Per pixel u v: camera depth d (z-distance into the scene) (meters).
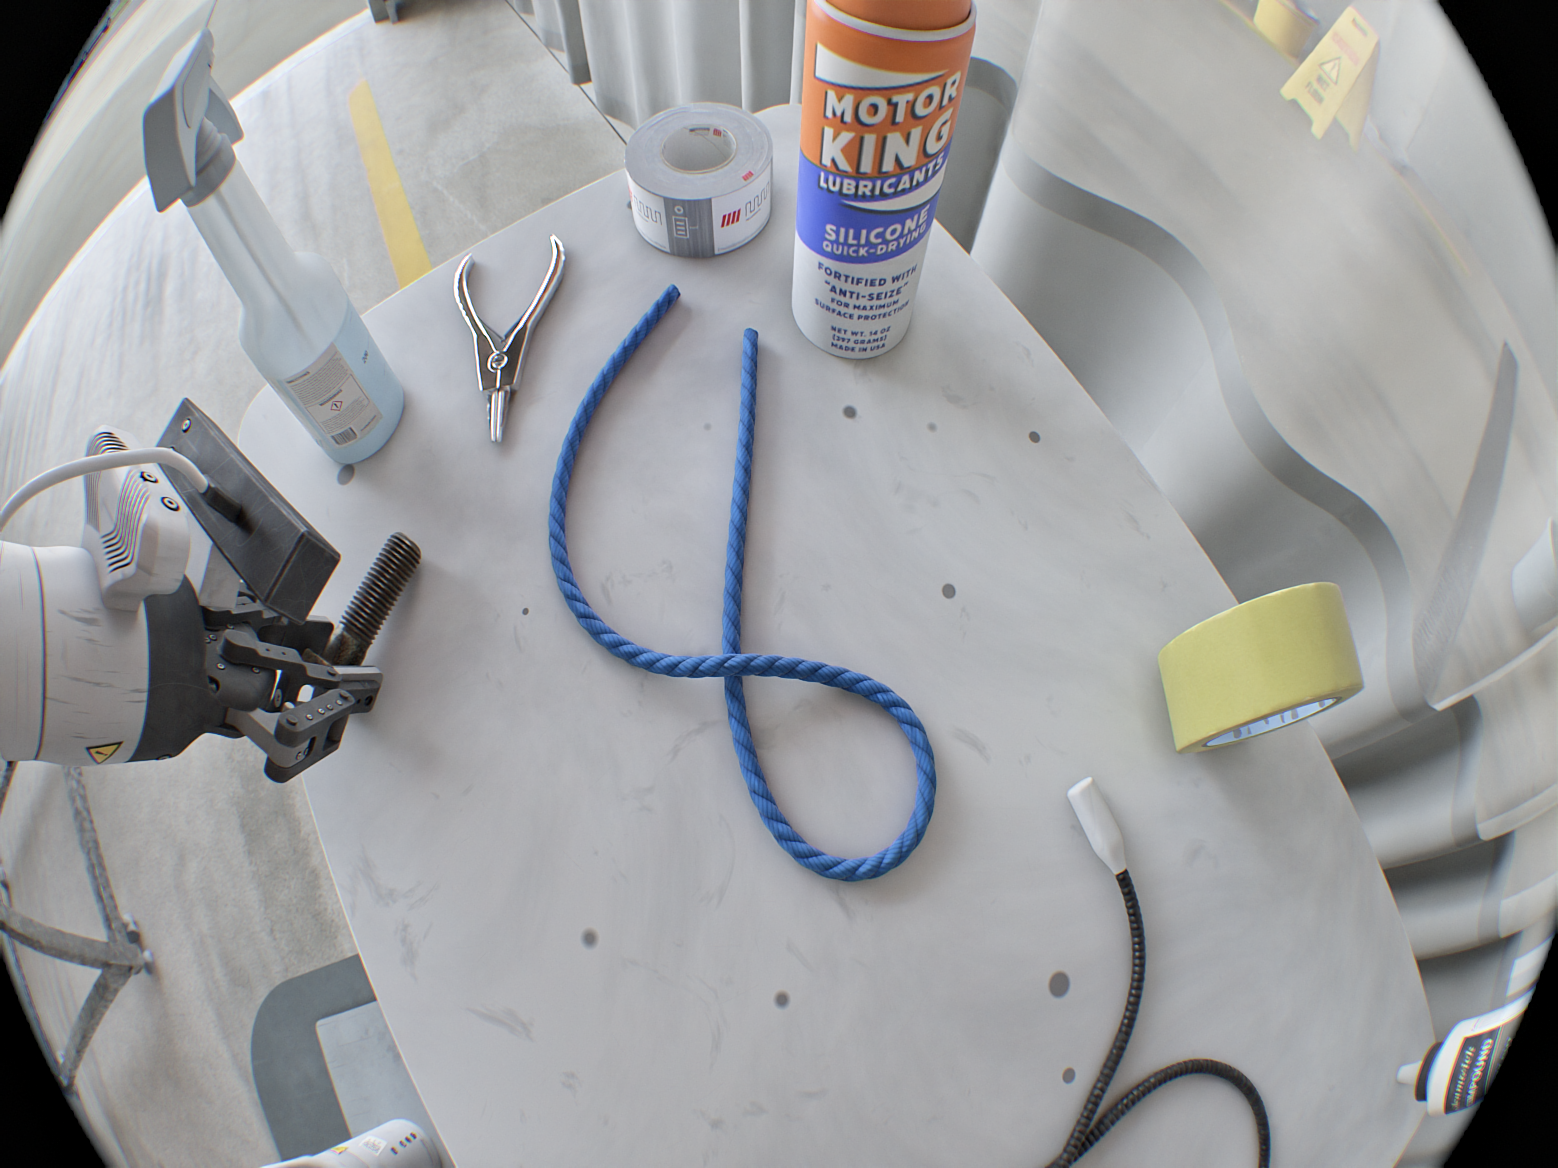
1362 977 0.289
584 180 1.542
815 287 0.388
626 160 0.428
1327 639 0.249
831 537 0.384
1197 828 0.328
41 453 1.287
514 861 0.318
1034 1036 0.292
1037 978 0.303
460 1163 0.262
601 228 0.469
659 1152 0.272
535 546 0.378
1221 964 0.301
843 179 0.314
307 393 0.330
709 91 1.051
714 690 0.352
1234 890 0.315
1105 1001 0.297
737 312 0.440
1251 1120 0.266
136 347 1.404
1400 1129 0.237
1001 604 0.372
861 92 0.269
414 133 1.652
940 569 0.378
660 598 0.369
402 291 0.449
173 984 0.860
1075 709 0.351
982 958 0.307
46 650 0.131
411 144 1.632
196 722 0.207
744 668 0.338
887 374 0.424
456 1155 0.263
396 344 0.431
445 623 0.361
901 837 0.320
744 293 0.446
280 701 0.268
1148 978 0.300
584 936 0.307
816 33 0.262
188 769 1.014
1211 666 0.281
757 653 0.360
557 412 0.410
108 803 0.966
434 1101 0.273
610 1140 0.273
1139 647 0.364
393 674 0.350
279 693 0.269
